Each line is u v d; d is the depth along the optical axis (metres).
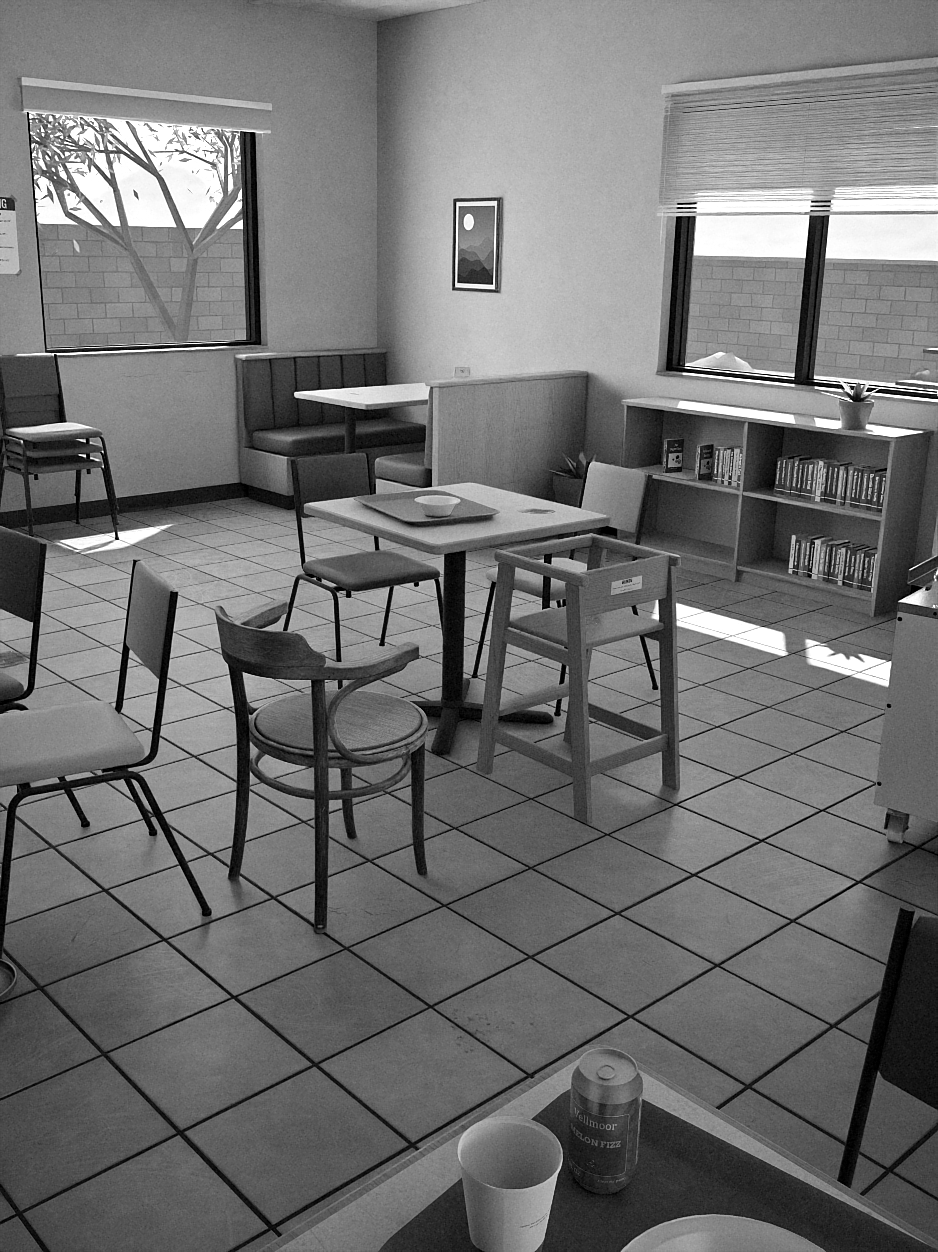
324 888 2.987
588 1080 1.132
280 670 2.829
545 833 3.538
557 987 2.801
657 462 6.874
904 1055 1.548
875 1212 1.150
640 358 6.891
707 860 3.400
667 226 6.610
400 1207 1.144
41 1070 2.486
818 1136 2.345
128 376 7.415
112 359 7.323
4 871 2.802
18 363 6.776
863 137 5.654
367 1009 2.706
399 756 2.986
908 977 1.544
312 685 2.838
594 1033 2.639
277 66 7.614
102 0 6.815
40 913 3.069
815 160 5.860
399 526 3.928
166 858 3.351
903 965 1.551
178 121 7.231
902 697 3.353
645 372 6.883
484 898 3.178
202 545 6.823
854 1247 1.101
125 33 6.941
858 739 4.271
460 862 3.361
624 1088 1.127
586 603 3.505
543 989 2.792
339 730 3.073
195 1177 2.210
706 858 3.411
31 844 3.413
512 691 4.673
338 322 8.343
